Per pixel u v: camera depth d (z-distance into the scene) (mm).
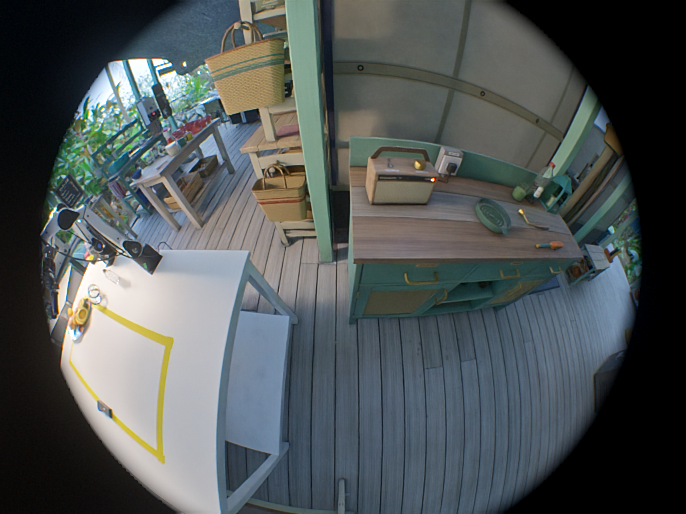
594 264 877
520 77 387
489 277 632
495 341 1082
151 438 208
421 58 473
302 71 432
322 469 700
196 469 197
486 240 522
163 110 1870
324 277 1413
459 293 882
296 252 1534
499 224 552
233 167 2229
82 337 300
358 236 528
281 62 438
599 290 1123
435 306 1083
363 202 603
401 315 1048
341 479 654
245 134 3080
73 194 688
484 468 553
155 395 289
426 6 265
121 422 193
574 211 1156
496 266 553
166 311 433
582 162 1284
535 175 608
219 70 389
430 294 777
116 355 319
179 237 1666
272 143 796
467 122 687
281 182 1009
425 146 617
